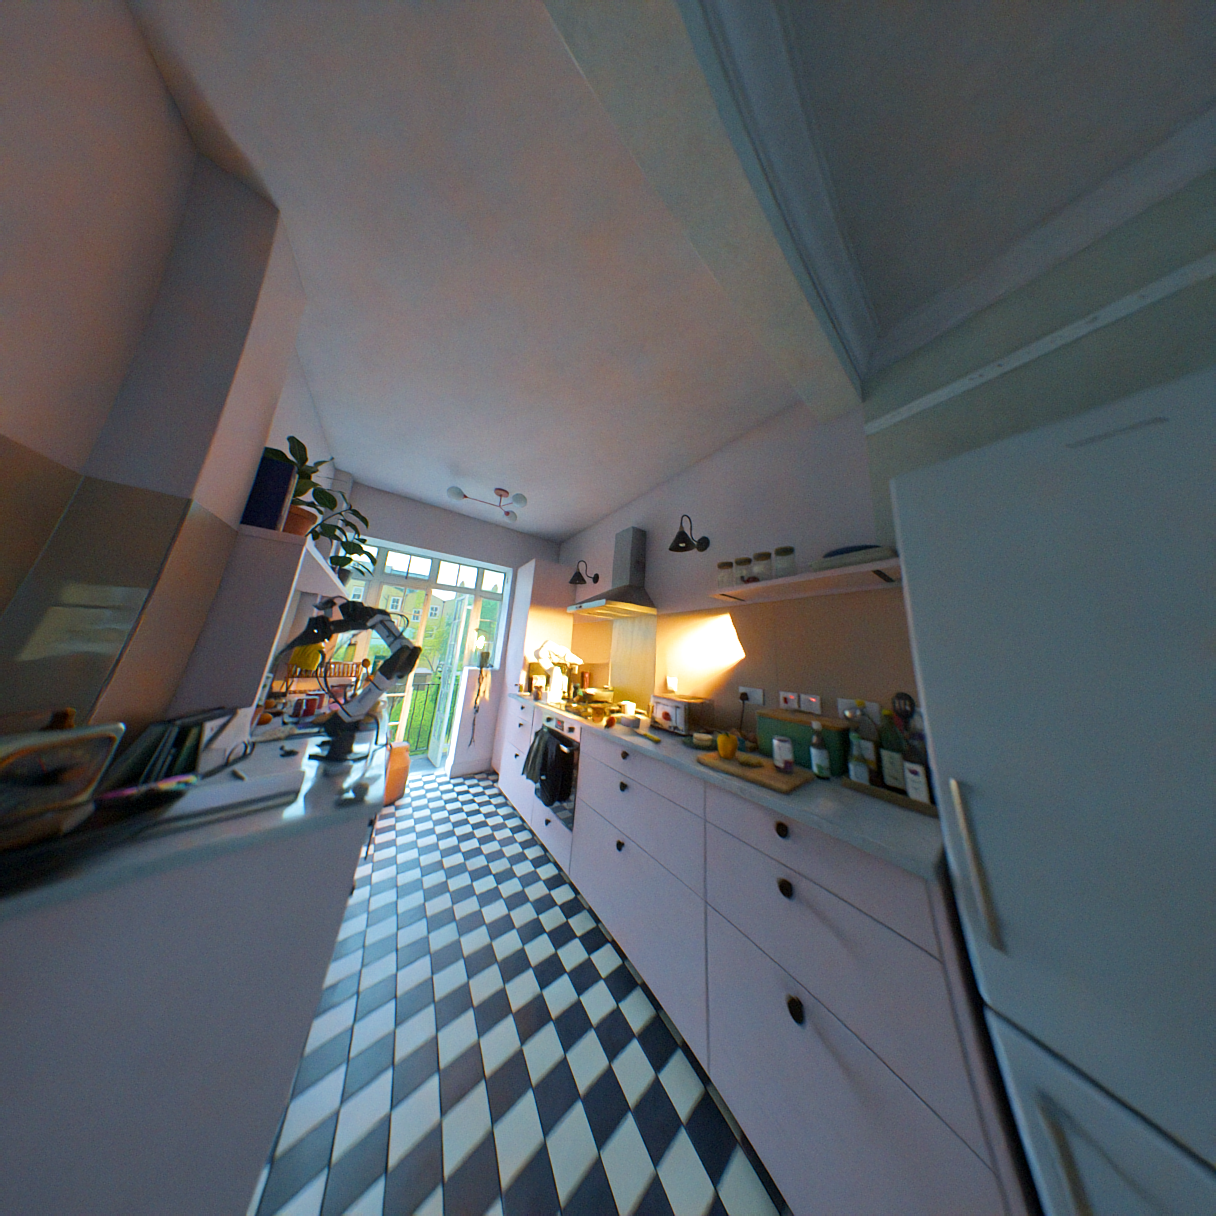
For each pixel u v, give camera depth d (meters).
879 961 0.732
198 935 0.658
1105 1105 0.547
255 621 1.210
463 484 2.855
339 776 0.959
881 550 1.177
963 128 0.953
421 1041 1.099
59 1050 0.593
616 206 1.079
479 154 1.007
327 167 1.075
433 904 1.603
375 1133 0.937
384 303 1.418
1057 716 0.596
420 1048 1.083
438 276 1.302
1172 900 0.517
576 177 1.028
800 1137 0.812
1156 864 0.526
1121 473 0.597
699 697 1.793
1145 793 0.535
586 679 2.995
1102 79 0.919
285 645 2.424
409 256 1.252
